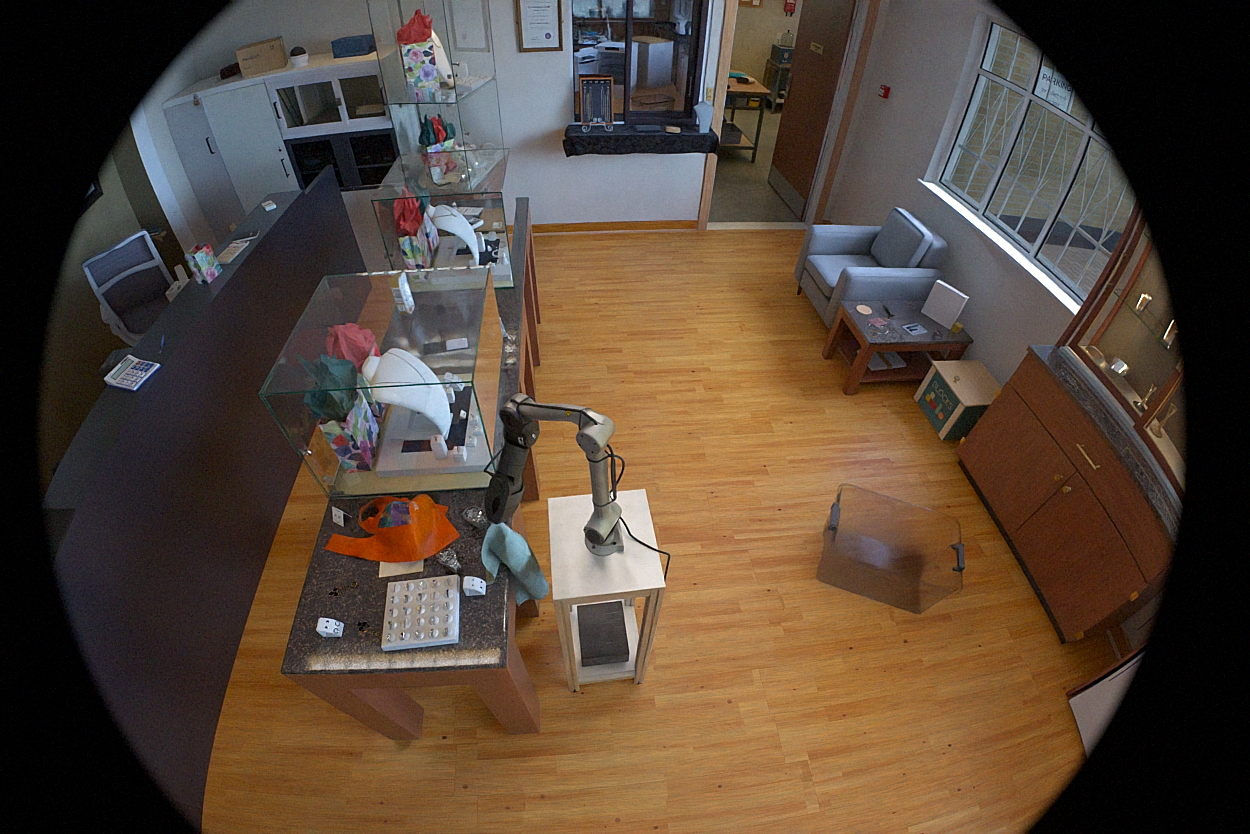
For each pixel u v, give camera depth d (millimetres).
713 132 3954
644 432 3009
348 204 3708
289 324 2723
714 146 3966
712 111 3863
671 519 2599
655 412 3125
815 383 3332
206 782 1682
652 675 2078
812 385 3318
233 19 3005
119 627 1415
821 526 2581
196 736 1698
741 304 3951
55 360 2395
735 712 1977
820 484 2765
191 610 1806
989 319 2960
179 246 3321
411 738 1846
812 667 2097
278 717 1897
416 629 1257
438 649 1251
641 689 2039
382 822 1672
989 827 1615
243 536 2208
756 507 2657
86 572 1301
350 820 1666
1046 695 1956
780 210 5184
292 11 3093
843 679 2059
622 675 1947
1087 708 1763
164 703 1562
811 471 2826
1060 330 2439
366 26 3283
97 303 2769
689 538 2525
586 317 3799
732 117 6718
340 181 3899
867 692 2019
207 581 1926
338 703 1423
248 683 1979
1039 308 2567
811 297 3726
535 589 1494
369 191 3657
